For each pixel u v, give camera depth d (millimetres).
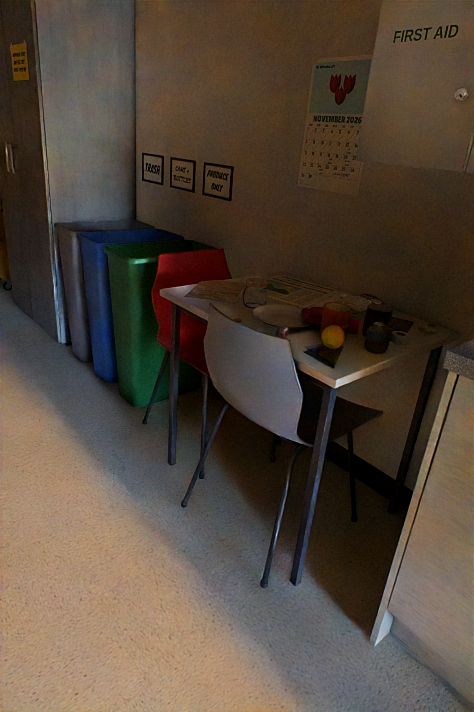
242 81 2028
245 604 1410
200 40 2176
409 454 1694
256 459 2054
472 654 1084
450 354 934
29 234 2895
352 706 1177
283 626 1356
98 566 1491
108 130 2633
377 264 1707
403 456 1714
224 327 1352
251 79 1987
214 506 1773
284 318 1484
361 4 1552
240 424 2295
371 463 1918
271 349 1237
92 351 2603
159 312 1989
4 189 3093
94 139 2603
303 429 1467
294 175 1916
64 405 2324
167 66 2402
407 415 1741
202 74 2213
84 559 1511
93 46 2433
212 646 1286
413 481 1781
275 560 1567
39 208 2670
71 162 2570
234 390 1423
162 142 2572
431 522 1095
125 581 1449
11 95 2641
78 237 2336
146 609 1370
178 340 1750
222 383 1474
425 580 1142
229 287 1759
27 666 1201
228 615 1374
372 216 1683
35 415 2225
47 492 1770
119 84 2582
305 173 1869
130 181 2822
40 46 2285
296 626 1359
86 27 2381
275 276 1945
